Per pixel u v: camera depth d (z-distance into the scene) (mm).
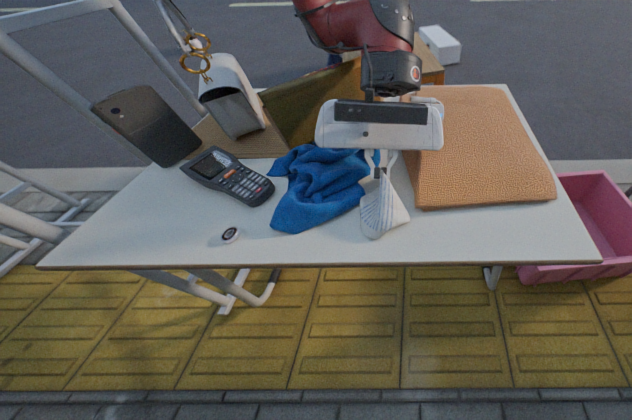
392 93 368
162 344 655
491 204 370
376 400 569
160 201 386
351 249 322
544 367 604
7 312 718
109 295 747
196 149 473
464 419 543
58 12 384
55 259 319
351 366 612
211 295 647
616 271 715
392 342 649
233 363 620
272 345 649
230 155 419
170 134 426
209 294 641
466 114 518
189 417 553
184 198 389
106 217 365
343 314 698
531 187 370
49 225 371
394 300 719
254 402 572
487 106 541
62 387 596
